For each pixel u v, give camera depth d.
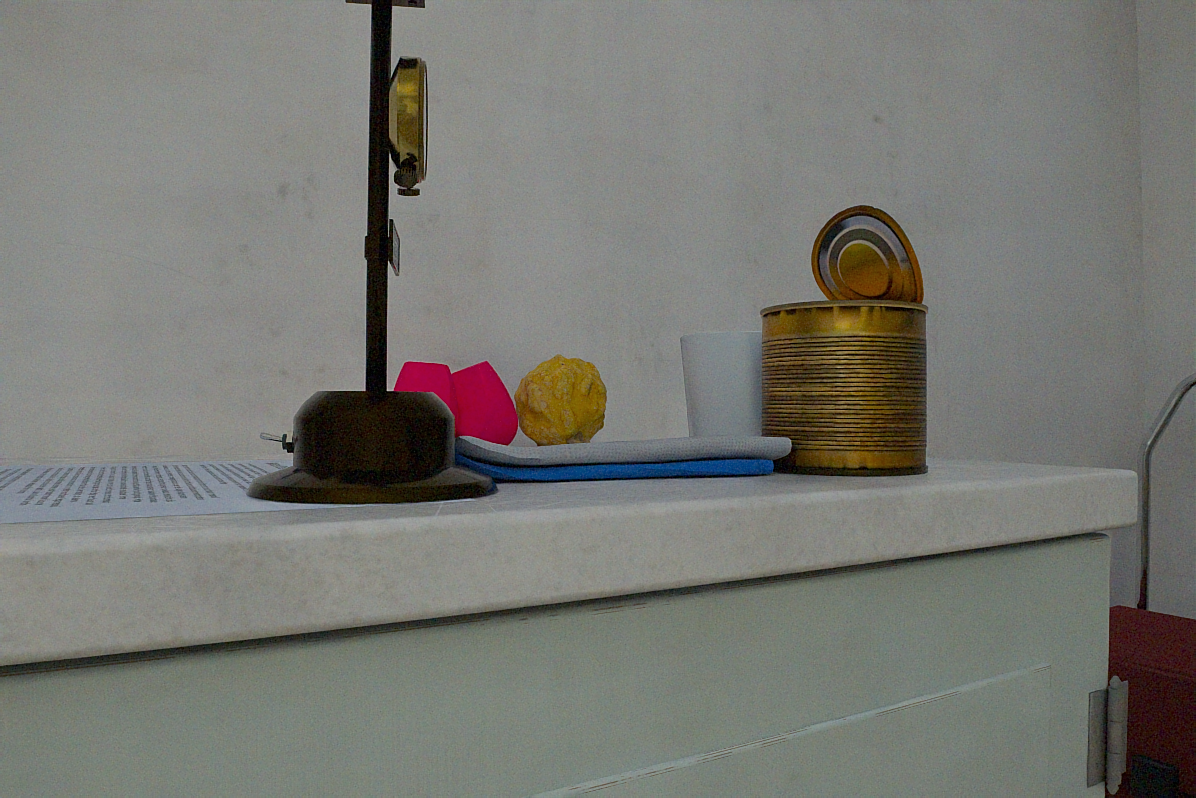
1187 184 1.073
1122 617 0.953
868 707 0.342
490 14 0.647
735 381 0.479
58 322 0.503
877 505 0.330
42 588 0.192
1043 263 1.005
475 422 0.537
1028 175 0.992
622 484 0.347
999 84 0.966
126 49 0.522
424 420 0.293
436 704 0.250
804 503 0.311
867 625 0.341
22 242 0.494
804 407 0.400
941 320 0.908
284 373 0.570
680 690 0.295
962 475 0.397
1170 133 1.090
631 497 0.297
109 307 0.518
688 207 0.740
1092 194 1.061
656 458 0.372
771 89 0.790
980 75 0.948
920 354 0.404
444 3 0.629
